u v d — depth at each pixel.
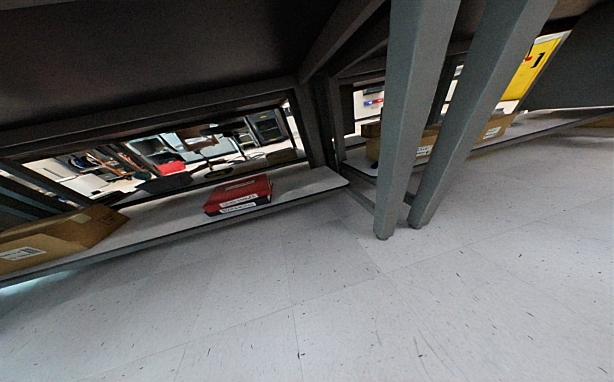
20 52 0.205
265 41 0.314
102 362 0.376
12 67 0.229
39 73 0.256
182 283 0.539
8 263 0.523
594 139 0.846
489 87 0.222
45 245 0.524
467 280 0.375
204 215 0.642
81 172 3.031
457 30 0.515
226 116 1.410
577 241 0.403
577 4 0.527
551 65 0.759
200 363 0.337
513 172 0.727
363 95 3.699
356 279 0.431
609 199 0.495
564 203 0.516
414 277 0.405
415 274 0.411
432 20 0.153
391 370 0.275
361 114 4.024
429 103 0.214
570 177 0.620
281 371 0.302
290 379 0.290
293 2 0.226
